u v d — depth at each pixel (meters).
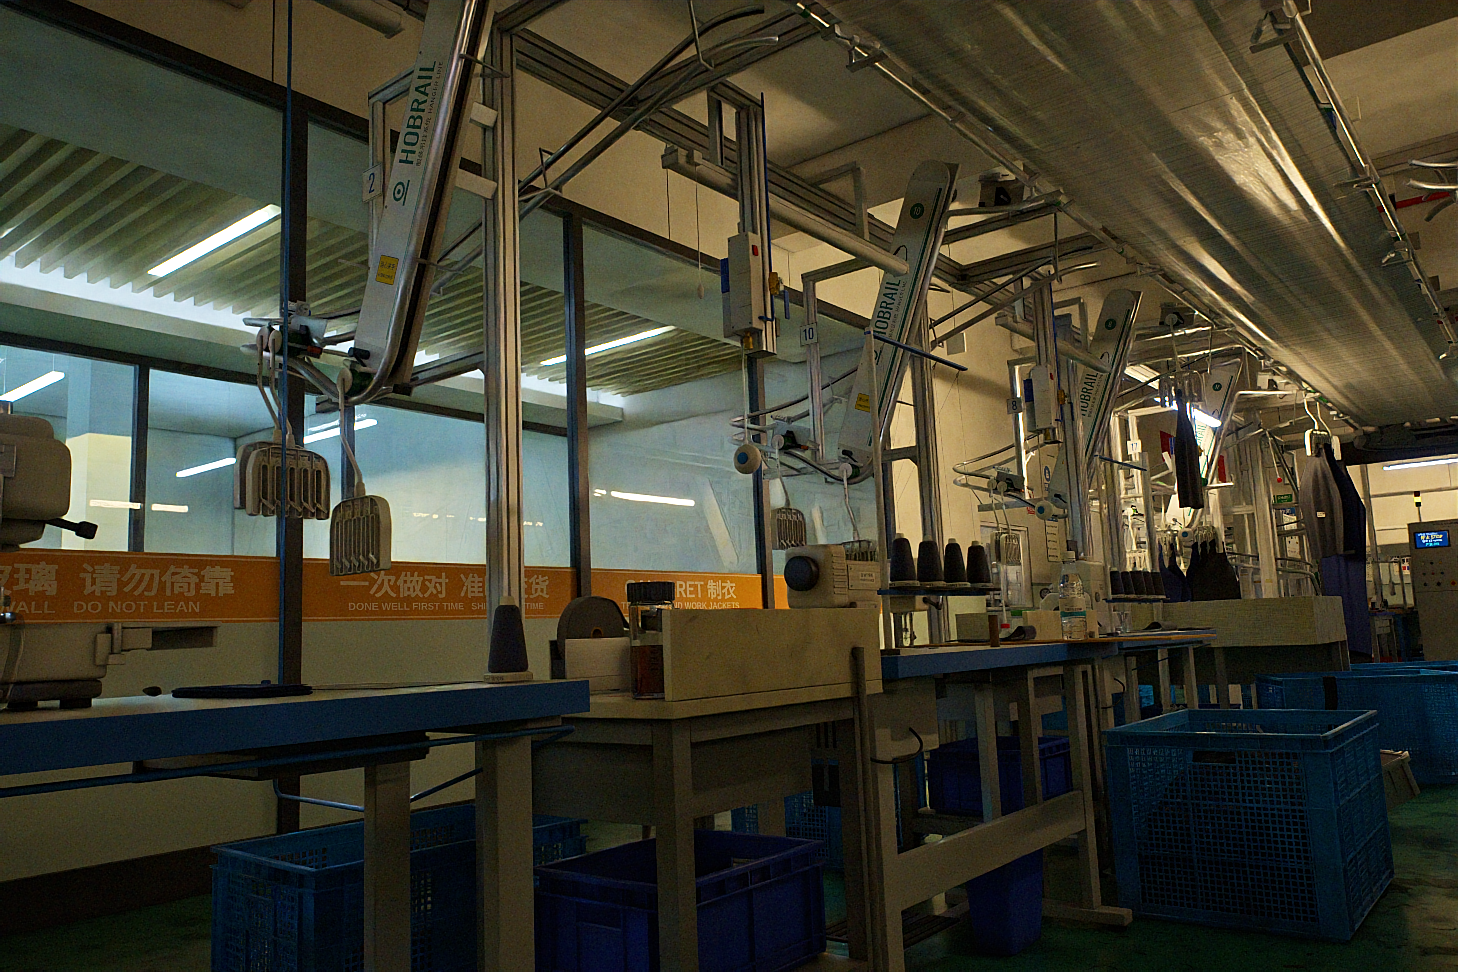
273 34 4.334
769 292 2.844
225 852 2.296
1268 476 8.521
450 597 4.708
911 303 3.804
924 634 7.957
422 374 2.558
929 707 2.349
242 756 1.275
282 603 1.960
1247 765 2.790
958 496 8.669
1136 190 3.298
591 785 1.720
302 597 4.165
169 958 2.927
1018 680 3.137
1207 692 9.471
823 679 1.810
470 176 2.363
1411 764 4.996
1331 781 2.663
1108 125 2.859
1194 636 2.615
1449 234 7.808
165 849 3.666
